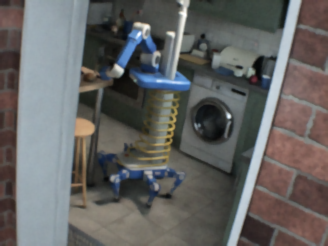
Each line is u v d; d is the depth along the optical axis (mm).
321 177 895
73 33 1564
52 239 1886
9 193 1683
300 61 876
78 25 1569
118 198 3402
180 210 3454
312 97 875
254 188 1002
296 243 960
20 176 1609
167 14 4889
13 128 1565
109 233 3022
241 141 3982
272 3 3804
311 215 925
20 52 1448
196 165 4237
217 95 4062
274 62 3904
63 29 1534
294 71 888
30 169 1640
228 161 4131
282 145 938
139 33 2883
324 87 855
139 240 3007
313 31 845
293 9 861
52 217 1838
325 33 831
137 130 4789
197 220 3357
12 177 1643
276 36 4165
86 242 2682
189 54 4508
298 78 886
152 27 5053
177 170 4079
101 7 5153
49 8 1448
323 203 903
